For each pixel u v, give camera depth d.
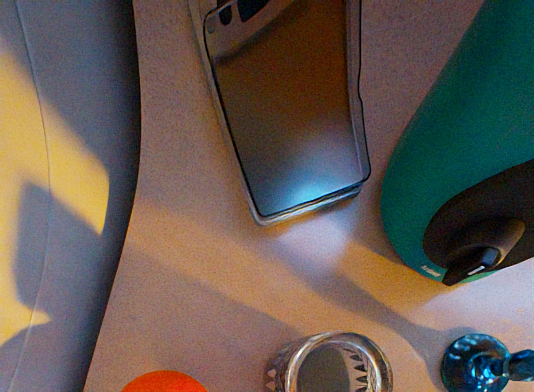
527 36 0.179
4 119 0.185
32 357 0.213
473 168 0.190
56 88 0.212
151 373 0.204
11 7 0.199
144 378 0.197
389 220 0.252
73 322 0.245
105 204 0.250
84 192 0.227
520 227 0.197
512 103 0.179
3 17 0.195
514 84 0.179
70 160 0.216
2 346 0.191
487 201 0.189
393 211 0.245
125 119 0.268
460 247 0.203
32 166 0.194
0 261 0.181
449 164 0.198
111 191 0.255
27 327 0.203
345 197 0.262
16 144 0.188
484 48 0.192
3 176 0.181
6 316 0.189
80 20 0.236
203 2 0.244
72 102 0.221
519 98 0.178
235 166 0.249
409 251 0.252
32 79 0.201
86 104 0.231
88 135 0.230
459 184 0.197
